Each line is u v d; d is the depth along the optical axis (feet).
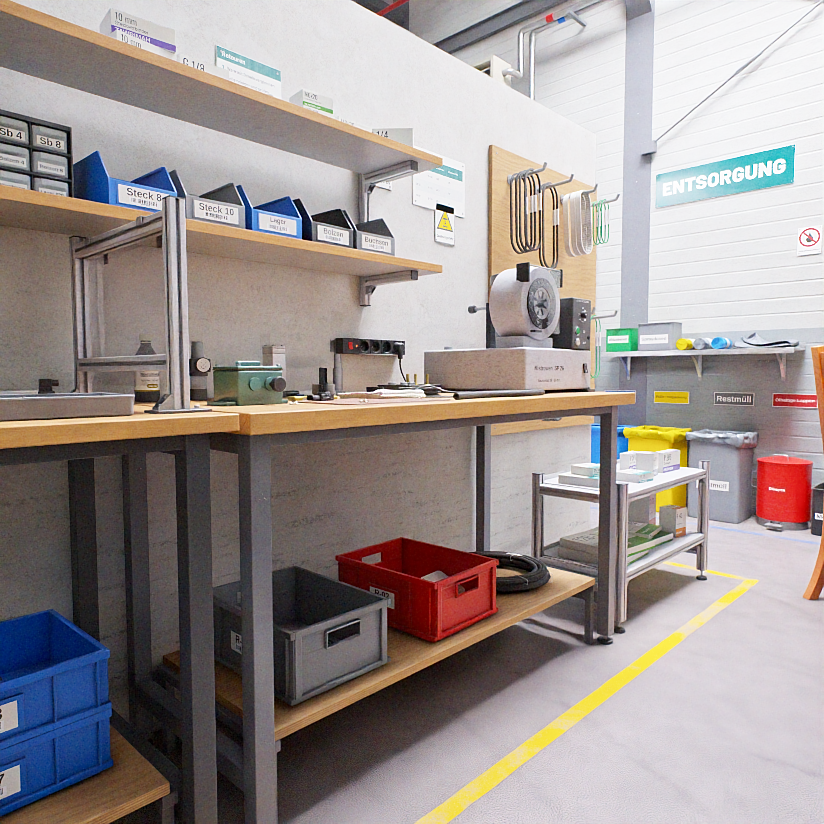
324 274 6.831
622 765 5.183
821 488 13.009
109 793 3.654
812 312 13.313
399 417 4.587
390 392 5.444
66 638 4.203
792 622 8.133
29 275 4.828
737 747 5.431
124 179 5.299
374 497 7.495
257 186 6.202
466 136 8.420
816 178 13.152
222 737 4.526
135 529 5.239
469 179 8.501
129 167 5.324
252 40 6.098
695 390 15.025
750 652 7.266
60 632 4.277
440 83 8.016
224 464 6.070
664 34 15.148
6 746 3.429
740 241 14.207
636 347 15.562
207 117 5.456
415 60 7.682
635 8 15.494
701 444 13.785
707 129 14.580
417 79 7.719
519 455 9.614
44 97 4.852
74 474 4.888
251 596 3.966
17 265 4.769
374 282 7.009
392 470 7.690
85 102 5.060
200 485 3.675
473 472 8.826
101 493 5.271
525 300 6.752
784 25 13.427
